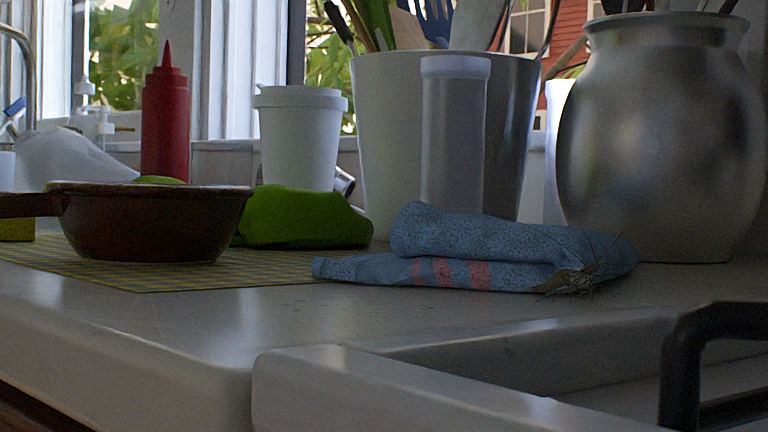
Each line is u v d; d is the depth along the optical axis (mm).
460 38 803
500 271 466
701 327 214
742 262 726
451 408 195
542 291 432
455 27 806
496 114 793
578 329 310
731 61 690
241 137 1621
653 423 268
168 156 1049
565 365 302
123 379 301
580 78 726
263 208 694
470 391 207
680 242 680
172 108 1048
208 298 412
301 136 898
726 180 666
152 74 1049
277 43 1655
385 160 812
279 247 720
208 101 1578
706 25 680
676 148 661
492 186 805
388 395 209
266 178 920
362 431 214
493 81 785
